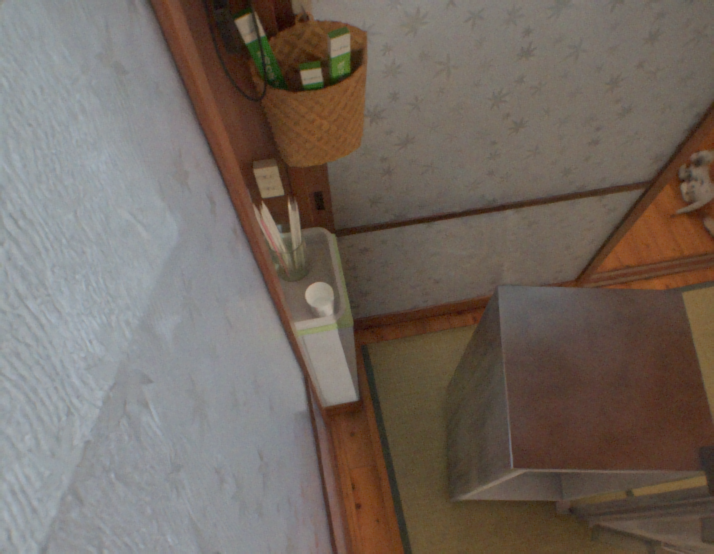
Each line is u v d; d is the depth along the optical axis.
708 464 0.951
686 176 2.282
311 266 1.193
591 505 1.564
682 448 0.975
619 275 2.109
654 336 1.069
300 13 0.740
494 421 1.106
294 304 1.153
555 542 1.699
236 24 0.703
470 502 1.747
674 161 1.348
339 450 1.811
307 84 0.784
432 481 1.773
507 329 1.070
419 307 1.939
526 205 1.413
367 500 1.745
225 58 0.794
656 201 2.270
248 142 0.966
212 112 0.473
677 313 1.091
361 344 1.973
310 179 1.128
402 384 1.911
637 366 1.041
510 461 0.967
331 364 1.369
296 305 1.152
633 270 2.124
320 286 1.114
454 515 1.729
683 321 1.084
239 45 0.737
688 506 1.084
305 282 1.175
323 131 0.905
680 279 2.111
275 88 0.824
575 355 1.049
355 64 0.859
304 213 1.203
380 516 1.725
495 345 1.114
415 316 1.989
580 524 1.723
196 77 0.423
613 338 1.065
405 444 1.823
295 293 1.164
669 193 2.290
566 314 1.086
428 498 1.750
